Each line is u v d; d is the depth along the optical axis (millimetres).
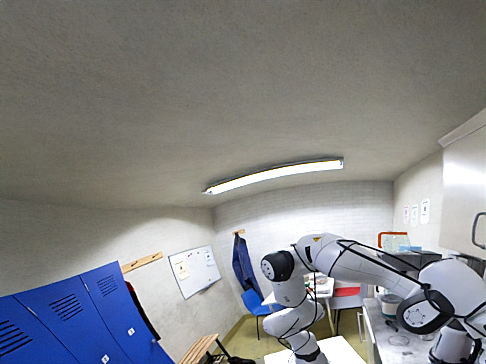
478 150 202
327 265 364
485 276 933
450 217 553
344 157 787
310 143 416
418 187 1219
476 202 392
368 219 2197
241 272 2338
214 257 1925
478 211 409
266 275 426
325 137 362
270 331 670
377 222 2255
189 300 1627
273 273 414
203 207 1159
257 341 2483
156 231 680
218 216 1519
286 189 1526
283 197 1630
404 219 1835
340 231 2284
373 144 547
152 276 942
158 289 1087
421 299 322
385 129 314
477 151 208
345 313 3109
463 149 237
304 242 358
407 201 1576
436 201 1083
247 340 2511
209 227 1543
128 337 578
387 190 1831
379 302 1296
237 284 2554
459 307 316
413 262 1013
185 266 1395
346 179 1547
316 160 740
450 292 305
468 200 417
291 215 1913
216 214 1474
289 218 1944
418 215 1467
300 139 330
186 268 1425
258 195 1472
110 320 405
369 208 2052
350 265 365
